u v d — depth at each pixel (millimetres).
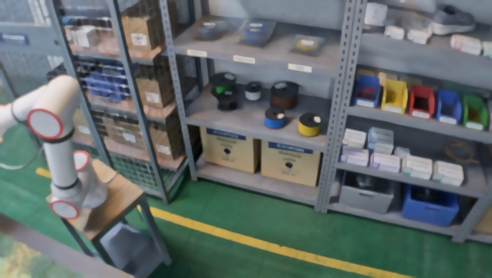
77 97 1001
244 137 2077
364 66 1858
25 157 2547
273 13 1865
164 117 2006
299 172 2119
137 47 1814
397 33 1287
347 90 1514
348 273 1802
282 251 1926
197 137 2484
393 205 2026
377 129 1896
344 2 1692
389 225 2031
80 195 1185
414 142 1917
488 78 1653
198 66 2234
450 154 1816
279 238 1994
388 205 1921
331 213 2121
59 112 902
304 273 1815
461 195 2054
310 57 1554
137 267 1685
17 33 1631
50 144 953
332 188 2149
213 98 2123
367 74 1715
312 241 1971
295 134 1850
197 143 2513
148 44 1778
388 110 1540
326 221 2076
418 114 1496
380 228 2018
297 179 2166
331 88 2051
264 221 2090
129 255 1636
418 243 1918
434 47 1254
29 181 2345
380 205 1942
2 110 1094
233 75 2161
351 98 1621
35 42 1628
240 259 1892
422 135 1962
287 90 2018
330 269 1827
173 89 1997
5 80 1961
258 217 2114
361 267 1825
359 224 2049
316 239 1981
